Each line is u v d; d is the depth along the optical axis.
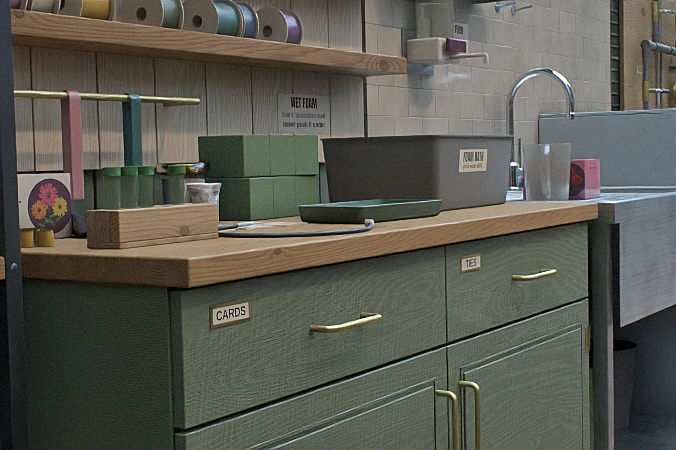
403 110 2.876
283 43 2.217
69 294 1.394
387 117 2.808
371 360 1.661
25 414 1.387
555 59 3.734
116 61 1.996
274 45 2.191
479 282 1.967
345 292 1.598
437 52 2.831
